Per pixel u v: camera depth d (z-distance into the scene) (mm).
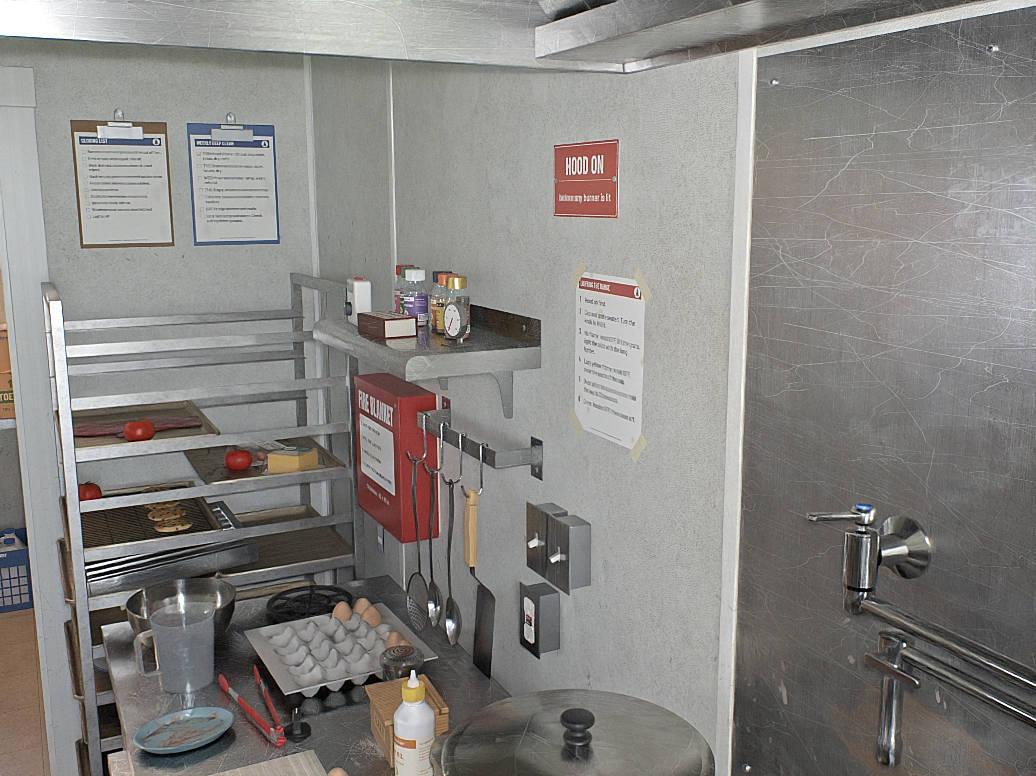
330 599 2254
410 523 2124
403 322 1780
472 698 1843
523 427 1759
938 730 987
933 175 936
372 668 1893
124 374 2668
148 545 2242
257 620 2187
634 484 1450
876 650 1052
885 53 974
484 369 1632
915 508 989
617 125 1409
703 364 1279
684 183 1282
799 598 1153
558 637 1701
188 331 2725
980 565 927
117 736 2285
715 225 1233
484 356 1628
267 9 1142
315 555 2533
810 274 1092
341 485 2830
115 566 2322
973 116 892
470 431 1971
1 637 4200
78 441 2309
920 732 1008
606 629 1559
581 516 1599
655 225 1348
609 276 1461
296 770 1609
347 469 2427
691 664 1360
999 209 877
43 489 2608
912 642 933
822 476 1102
